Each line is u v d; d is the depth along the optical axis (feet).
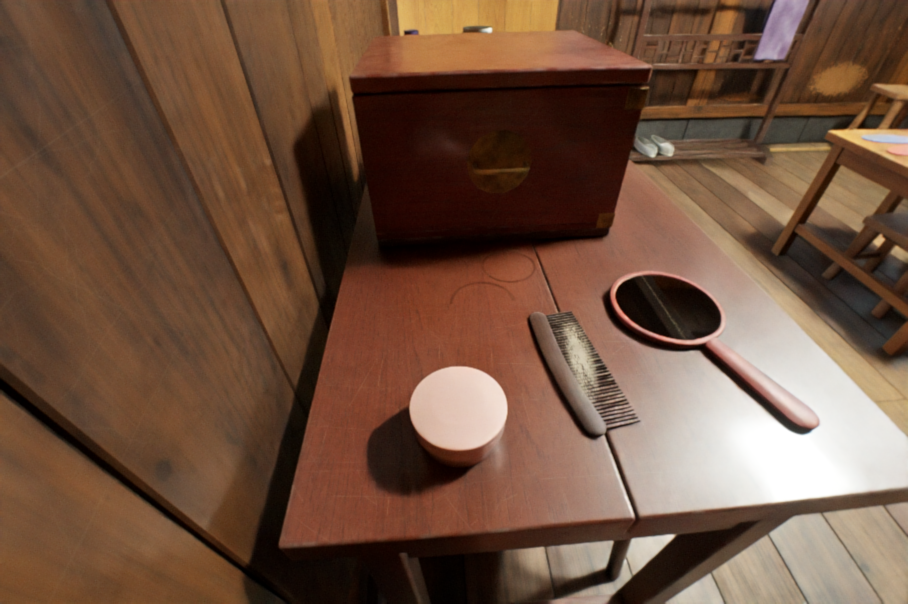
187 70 0.799
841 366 4.346
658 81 8.449
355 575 1.883
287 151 1.337
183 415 0.728
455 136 1.443
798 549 3.007
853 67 8.448
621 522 0.888
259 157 1.122
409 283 1.548
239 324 0.956
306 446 1.037
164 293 0.697
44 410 0.473
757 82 8.567
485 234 1.737
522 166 1.529
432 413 0.951
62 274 0.503
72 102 0.528
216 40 0.916
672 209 1.953
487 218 1.680
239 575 0.879
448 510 0.909
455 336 1.328
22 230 0.454
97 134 0.568
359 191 2.590
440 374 1.050
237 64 1.015
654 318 1.339
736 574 2.900
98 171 0.567
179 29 0.776
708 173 8.263
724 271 1.566
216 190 0.890
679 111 8.829
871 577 2.841
